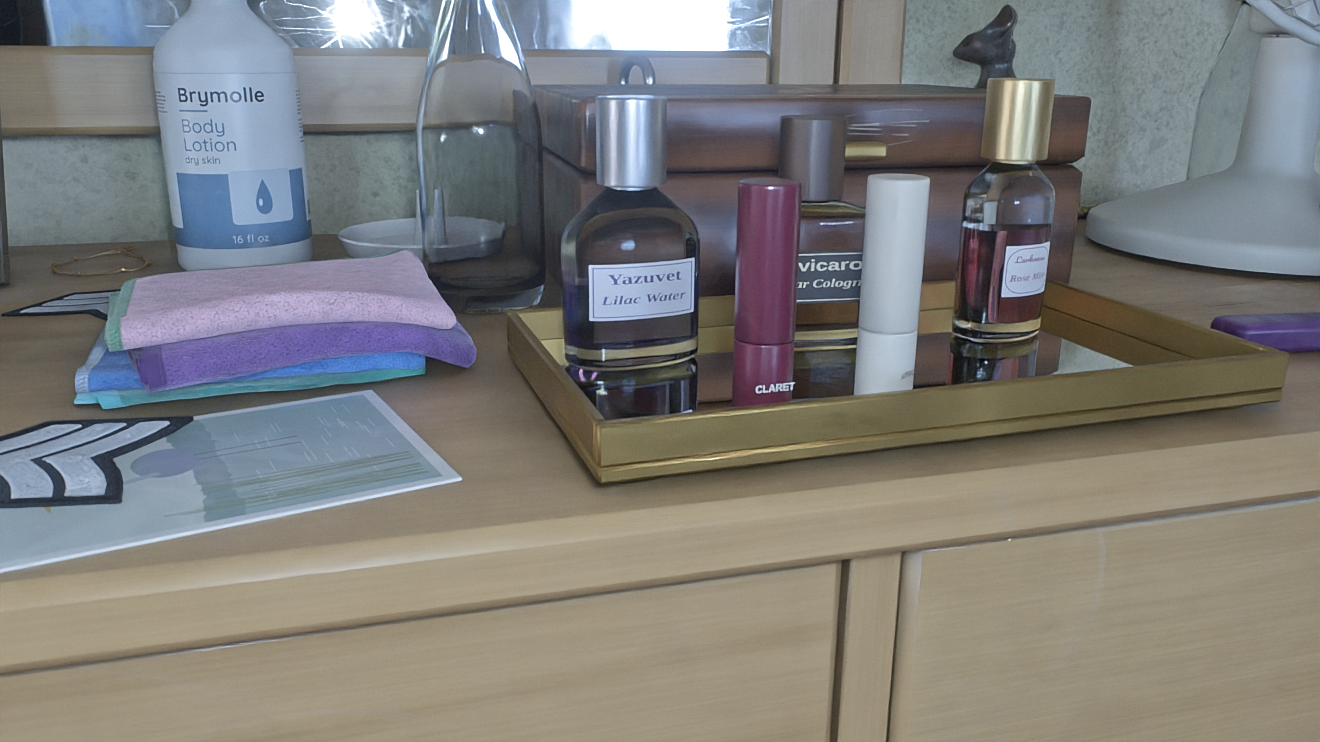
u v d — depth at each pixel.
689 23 0.707
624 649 0.314
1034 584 0.352
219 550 0.267
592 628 0.309
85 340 0.454
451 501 0.297
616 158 0.366
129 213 0.711
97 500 0.290
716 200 0.493
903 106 0.503
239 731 0.287
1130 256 0.656
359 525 0.282
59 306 0.510
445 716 0.304
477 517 0.287
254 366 0.371
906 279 0.340
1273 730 0.407
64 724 0.273
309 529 0.279
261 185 0.565
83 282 0.563
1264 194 0.632
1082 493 0.329
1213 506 0.349
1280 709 0.405
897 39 0.735
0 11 0.597
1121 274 0.603
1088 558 0.355
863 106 0.498
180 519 0.282
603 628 0.310
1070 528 0.338
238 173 0.558
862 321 0.351
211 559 0.263
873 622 0.339
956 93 0.550
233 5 0.557
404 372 0.405
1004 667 0.359
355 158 0.742
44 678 0.268
